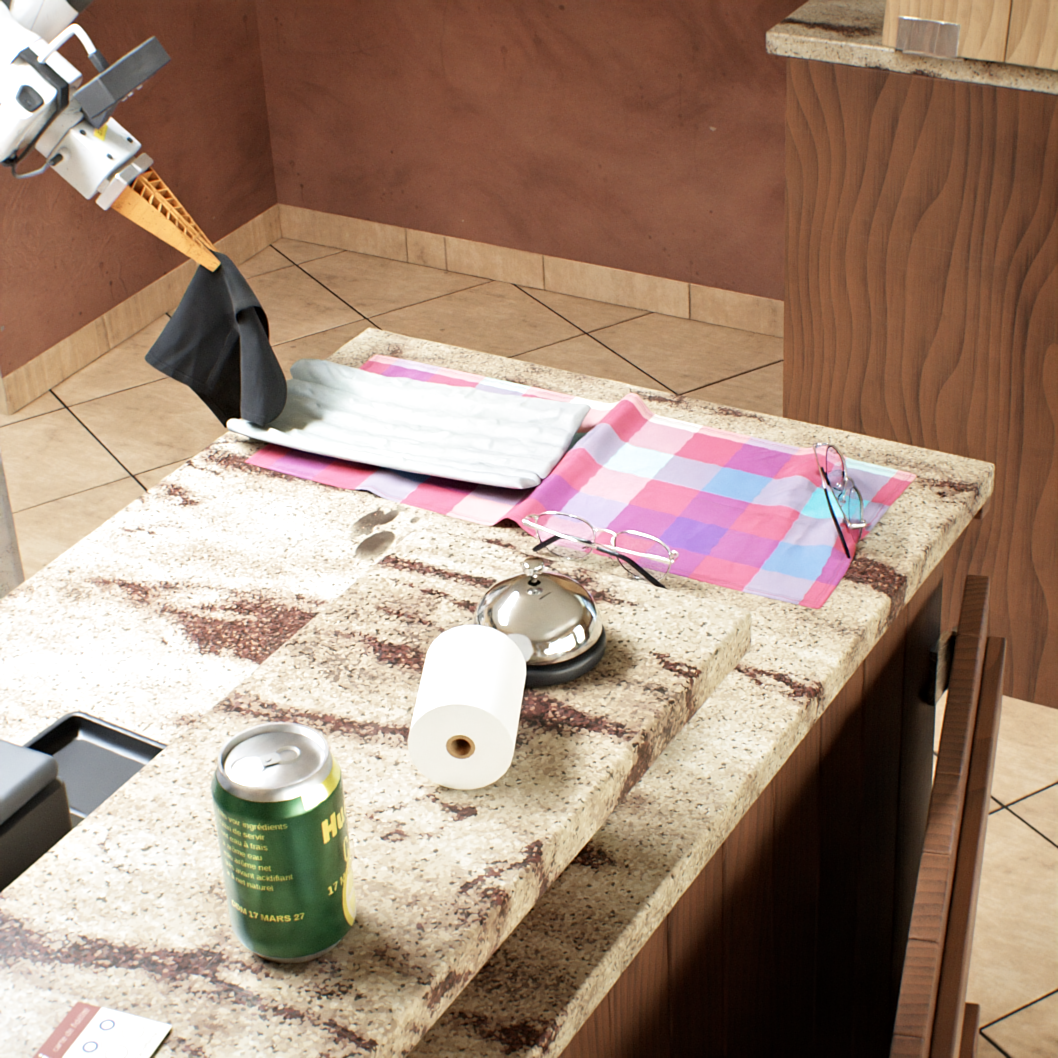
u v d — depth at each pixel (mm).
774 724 1705
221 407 2175
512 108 4343
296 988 1191
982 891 2938
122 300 4376
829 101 2986
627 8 4117
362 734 1377
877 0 3067
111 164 2010
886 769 2079
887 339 3111
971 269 2998
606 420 2078
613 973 1511
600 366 4223
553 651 1398
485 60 4322
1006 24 2794
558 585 1417
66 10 2075
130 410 4164
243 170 4619
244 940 1201
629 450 2063
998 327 3018
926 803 2217
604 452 2052
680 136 4188
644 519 1961
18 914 1252
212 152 4517
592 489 2008
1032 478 3101
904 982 1639
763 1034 1943
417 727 1307
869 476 2004
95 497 3902
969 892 1809
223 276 2063
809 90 2993
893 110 2946
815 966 2032
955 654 1981
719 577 1878
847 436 2068
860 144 2993
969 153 2921
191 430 4089
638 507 1978
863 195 3026
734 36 4036
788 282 3147
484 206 4485
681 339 4300
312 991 1189
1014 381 3044
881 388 3153
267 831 1153
